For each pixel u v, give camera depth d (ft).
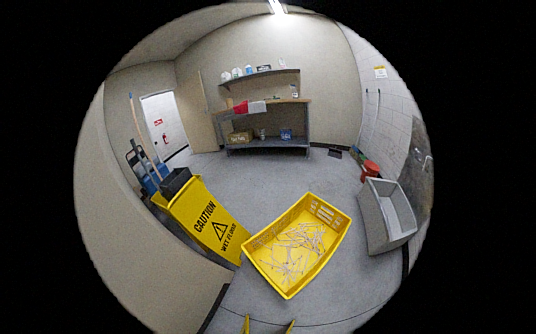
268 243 2.317
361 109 3.060
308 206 2.651
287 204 3.183
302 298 1.112
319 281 1.304
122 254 0.214
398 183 1.285
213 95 5.688
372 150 3.046
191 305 0.622
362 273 0.900
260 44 2.570
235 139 6.018
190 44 2.242
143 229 0.473
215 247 1.578
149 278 0.348
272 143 5.321
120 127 2.361
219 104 6.081
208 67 4.154
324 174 3.877
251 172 4.887
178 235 2.792
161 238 0.617
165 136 9.435
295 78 3.738
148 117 6.785
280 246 2.196
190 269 0.847
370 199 1.765
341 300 0.666
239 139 5.939
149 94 3.433
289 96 4.596
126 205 0.363
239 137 5.855
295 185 3.744
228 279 1.604
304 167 4.486
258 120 6.171
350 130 4.252
